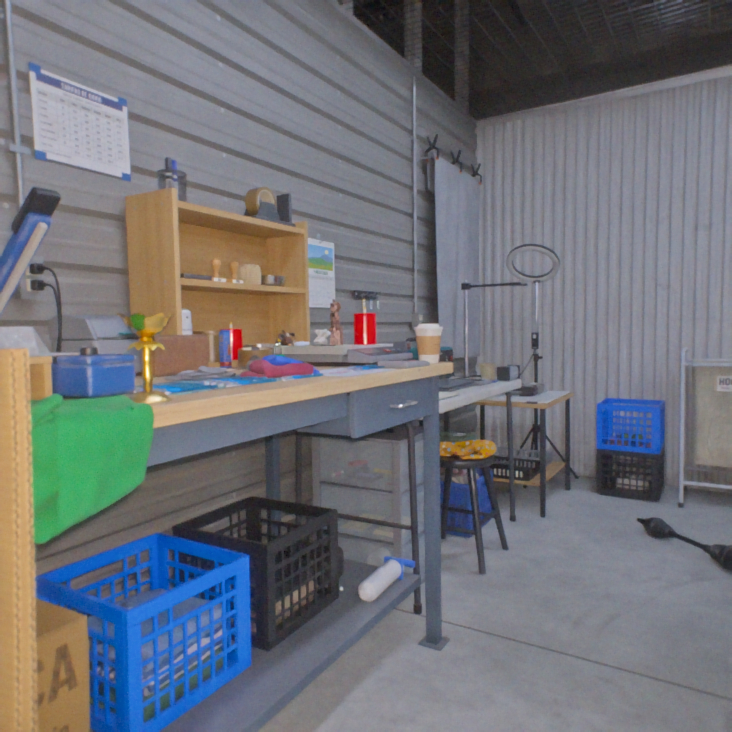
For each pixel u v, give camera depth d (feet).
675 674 5.764
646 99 12.118
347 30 9.174
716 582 7.770
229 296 6.765
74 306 5.311
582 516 10.426
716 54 11.762
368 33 9.572
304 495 8.317
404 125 10.736
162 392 3.224
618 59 12.625
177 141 6.359
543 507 10.351
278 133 7.797
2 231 4.786
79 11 5.337
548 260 13.244
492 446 8.518
